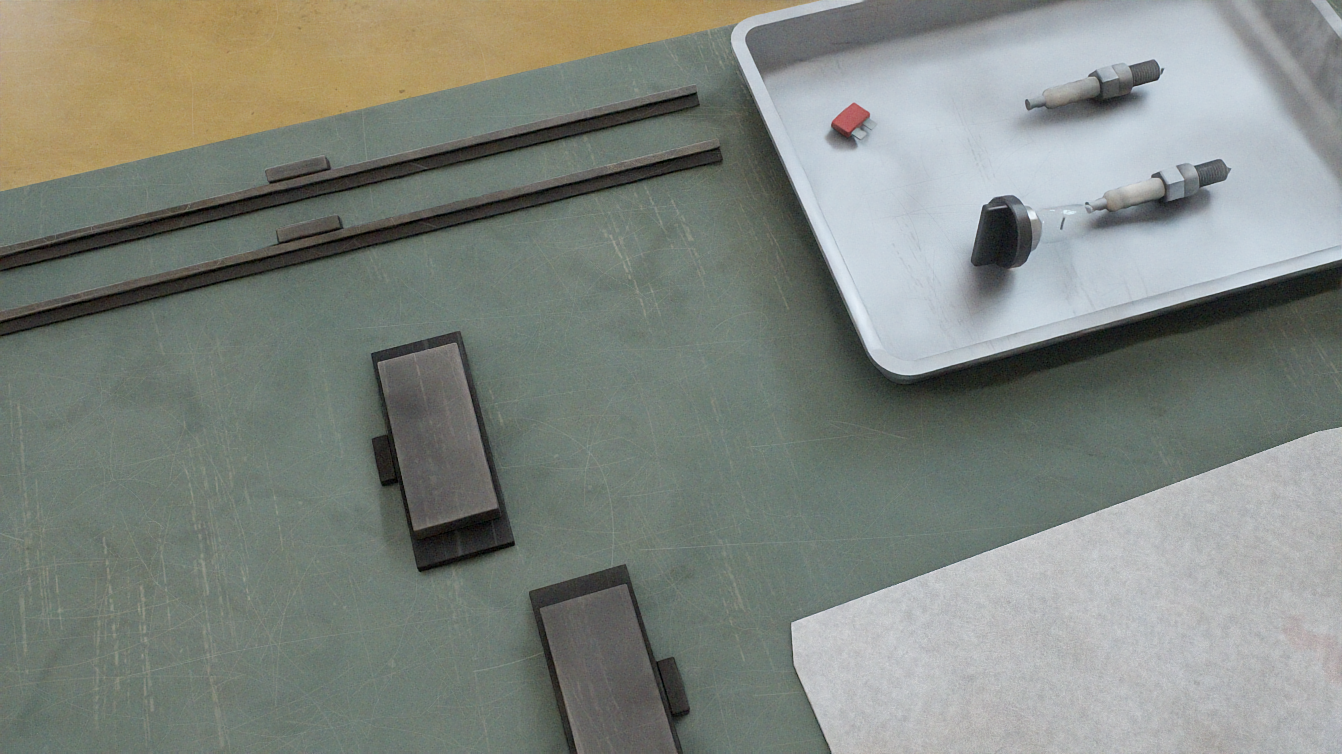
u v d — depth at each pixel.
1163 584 0.563
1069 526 0.577
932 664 0.546
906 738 0.531
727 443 0.604
